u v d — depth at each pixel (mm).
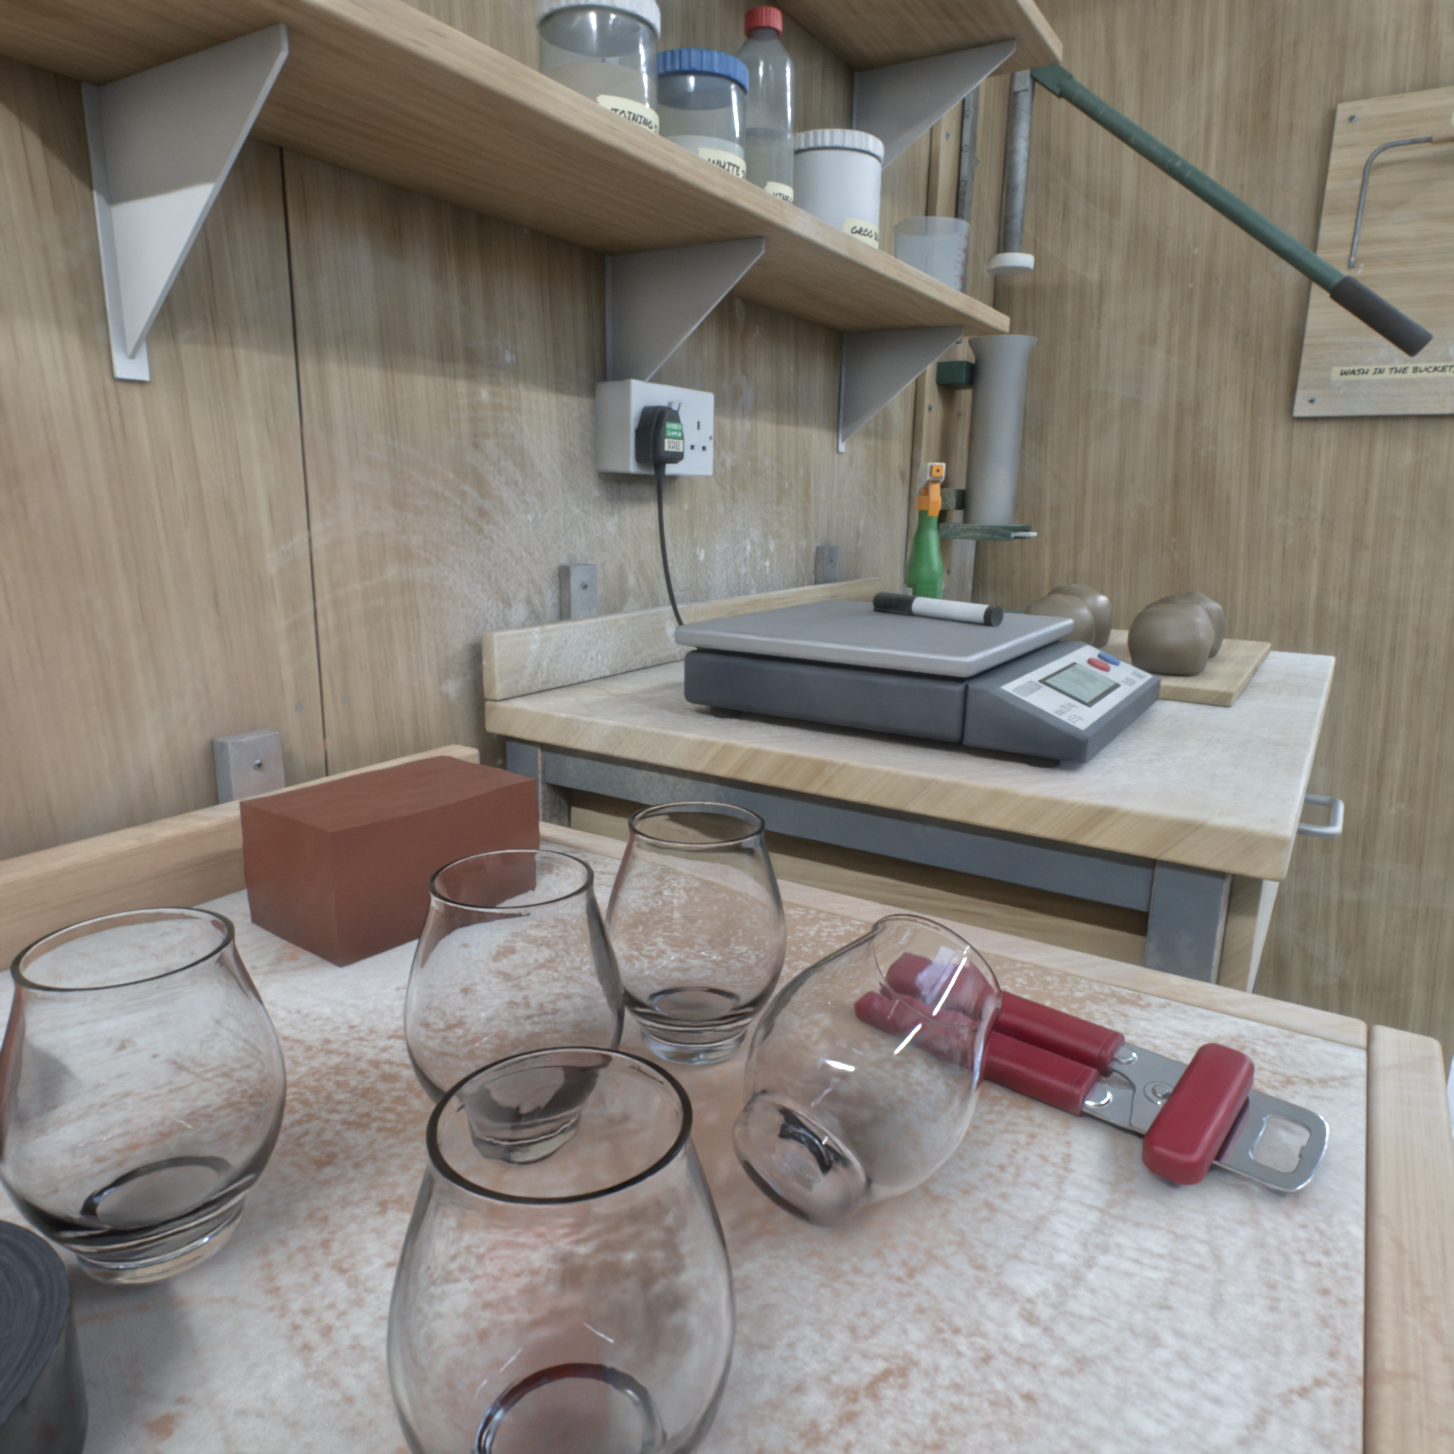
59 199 571
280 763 719
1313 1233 374
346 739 788
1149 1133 396
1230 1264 358
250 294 673
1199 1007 541
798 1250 360
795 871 806
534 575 941
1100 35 1715
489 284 847
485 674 878
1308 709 917
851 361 1399
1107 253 1771
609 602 1042
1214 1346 323
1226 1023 523
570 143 654
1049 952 598
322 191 707
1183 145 1681
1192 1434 292
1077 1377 310
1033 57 1267
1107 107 1484
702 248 913
